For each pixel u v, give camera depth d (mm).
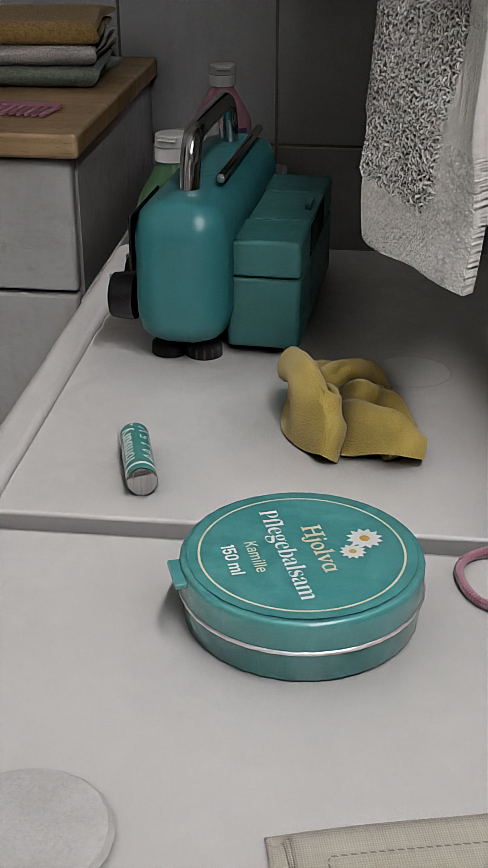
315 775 391
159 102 1529
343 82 1491
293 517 484
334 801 381
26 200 1169
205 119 685
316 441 581
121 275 687
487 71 437
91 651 450
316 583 442
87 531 542
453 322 749
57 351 707
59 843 360
